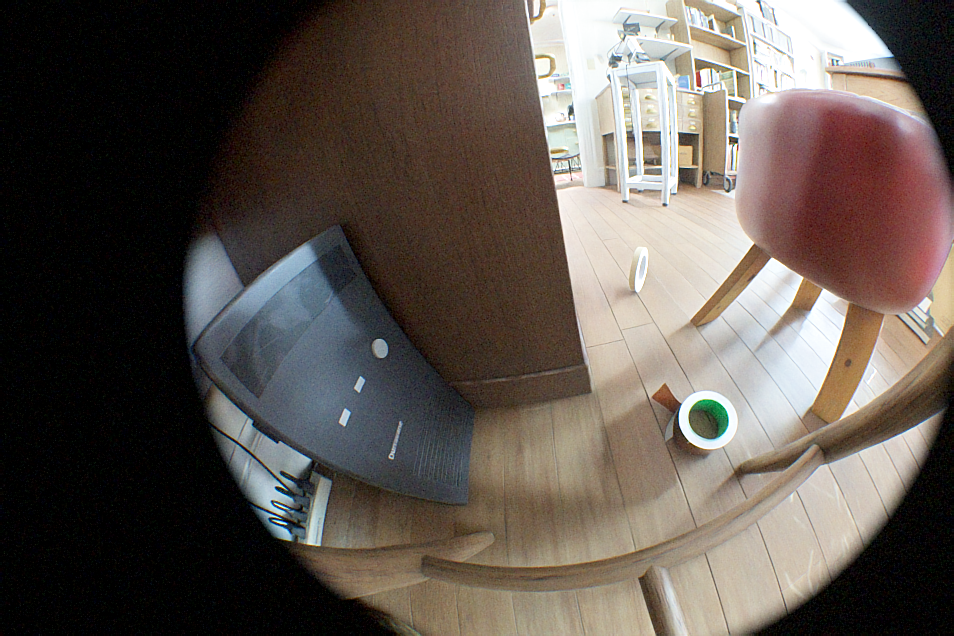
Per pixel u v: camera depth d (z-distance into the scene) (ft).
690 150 4.928
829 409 0.564
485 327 0.767
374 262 0.543
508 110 0.403
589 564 0.212
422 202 0.485
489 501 0.662
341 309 0.402
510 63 0.333
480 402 1.053
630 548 0.456
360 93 0.259
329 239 0.371
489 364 0.894
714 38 3.160
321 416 0.241
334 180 0.364
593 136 5.498
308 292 0.291
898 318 0.668
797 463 0.251
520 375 0.959
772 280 1.654
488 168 0.476
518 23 0.268
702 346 1.258
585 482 0.737
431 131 0.389
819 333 1.032
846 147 0.226
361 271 0.502
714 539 0.192
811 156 0.349
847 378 0.498
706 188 5.285
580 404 1.085
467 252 0.594
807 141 0.338
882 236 0.215
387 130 0.350
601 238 2.873
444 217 0.523
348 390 0.356
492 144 0.444
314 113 0.220
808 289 1.112
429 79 0.309
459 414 0.887
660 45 3.302
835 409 0.532
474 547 0.362
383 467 0.354
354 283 0.466
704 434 0.812
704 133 4.586
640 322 1.535
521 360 0.903
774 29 2.189
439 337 0.765
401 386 0.581
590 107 4.979
